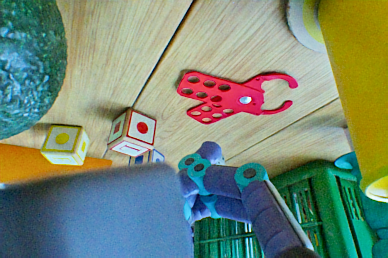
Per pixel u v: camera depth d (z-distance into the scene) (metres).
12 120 0.111
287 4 0.137
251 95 0.212
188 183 0.125
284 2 0.142
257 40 0.166
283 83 0.204
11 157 0.304
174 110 0.241
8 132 0.117
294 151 0.324
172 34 0.163
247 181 0.108
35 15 0.102
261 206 0.095
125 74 0.196
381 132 0.079
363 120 0.088
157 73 0.194
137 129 0.230
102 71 0.193
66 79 0.201
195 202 0.136
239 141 0.299
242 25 0.155
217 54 0.177
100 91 0.215
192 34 0.162
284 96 0.220
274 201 0.096
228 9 0.146
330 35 0.117
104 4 0.143
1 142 0.305
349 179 0.346
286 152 0.327
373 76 0.086
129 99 0.225
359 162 0.093
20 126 0.119
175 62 0.184
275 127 0.269
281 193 0.386
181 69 0.190
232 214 0.126
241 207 0.123
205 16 0.150
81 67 0.189
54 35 0.113
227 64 0.185
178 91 0.208
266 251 0.084
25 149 0.315
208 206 0.133
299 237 0.081
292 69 0.190
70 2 0.142
